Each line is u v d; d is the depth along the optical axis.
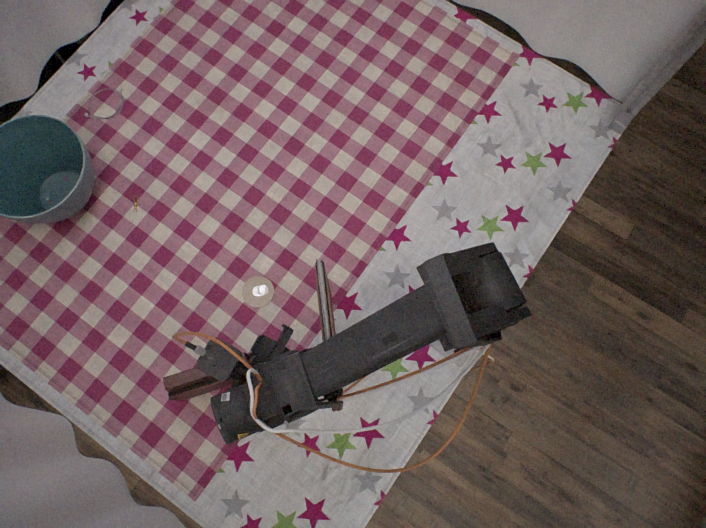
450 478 1.669
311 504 0.904
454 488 1.662
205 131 1.065
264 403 0.686
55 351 0.964
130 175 1.043
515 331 1.776
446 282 0.529
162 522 0.846
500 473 1.672
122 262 1.002
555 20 1.015
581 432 1.701
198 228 1.018
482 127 1.067
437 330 0.540
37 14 1.026
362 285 0.992
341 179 1.041
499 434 1.700
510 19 1.109
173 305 0.983
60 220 0.960
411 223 1.020
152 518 0.837
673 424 1.706
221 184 1.039
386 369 0.956
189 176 1.043
